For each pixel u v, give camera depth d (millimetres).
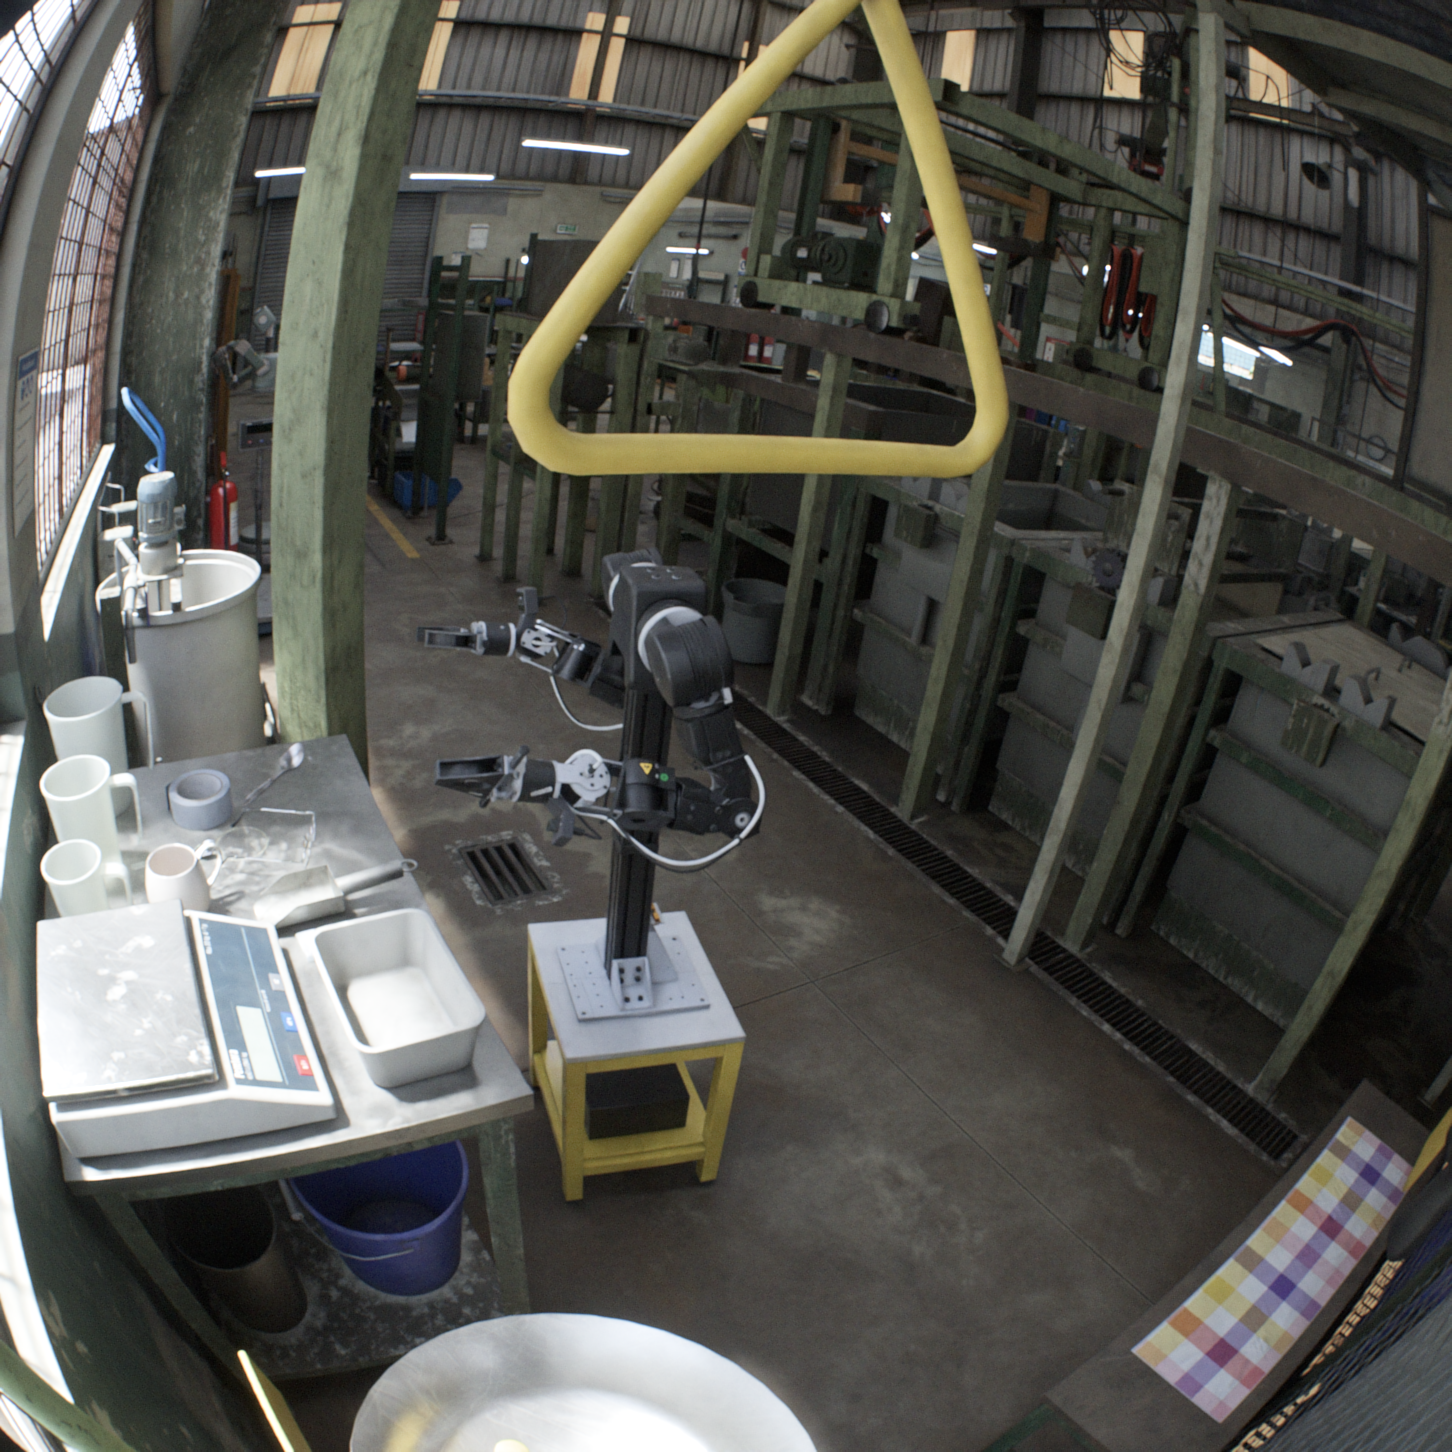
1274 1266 1223
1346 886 2224
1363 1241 1235
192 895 1063
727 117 184
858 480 3596
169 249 2948
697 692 1262
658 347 4123
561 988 1674
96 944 868
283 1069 863
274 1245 1053
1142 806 2512
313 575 2087
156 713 2102
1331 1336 1167
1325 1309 1101
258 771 1454
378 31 1461
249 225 10269
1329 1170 1427
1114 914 2885
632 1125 1754
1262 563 3295
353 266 1784
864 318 2976
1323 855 2288
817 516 3500
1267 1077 2150
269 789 1415
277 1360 1053
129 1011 800
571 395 4181
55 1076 679
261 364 4046
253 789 1406
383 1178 1421
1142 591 2138
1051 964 2681
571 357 4832
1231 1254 1266
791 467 244
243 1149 809
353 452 2054
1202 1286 1206
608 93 12268
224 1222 1163
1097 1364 1080
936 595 3377
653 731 1463
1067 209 12030
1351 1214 1308
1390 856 1818
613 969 1655
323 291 1779
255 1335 1083
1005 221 4447
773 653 4342
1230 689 2801
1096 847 3050
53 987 784
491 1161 1036
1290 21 1336
